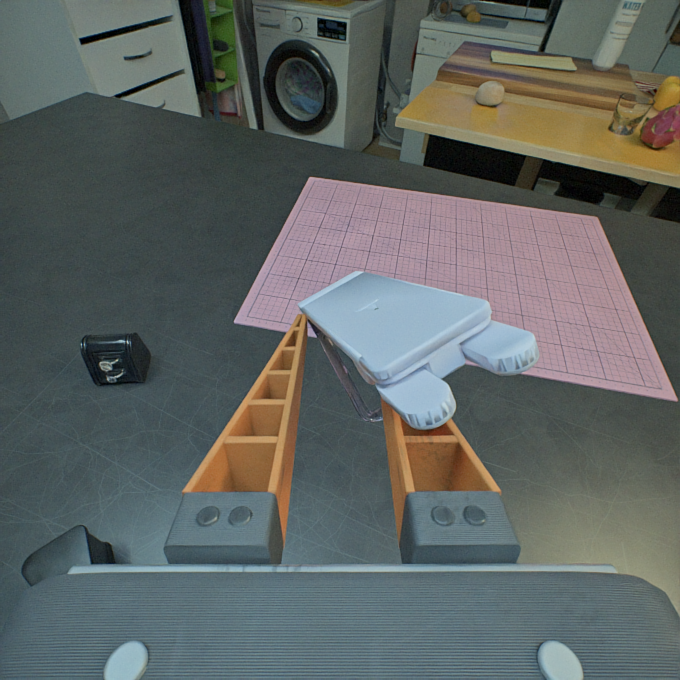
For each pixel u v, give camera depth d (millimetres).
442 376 94
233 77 1921
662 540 400
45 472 418
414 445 100
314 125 2487
